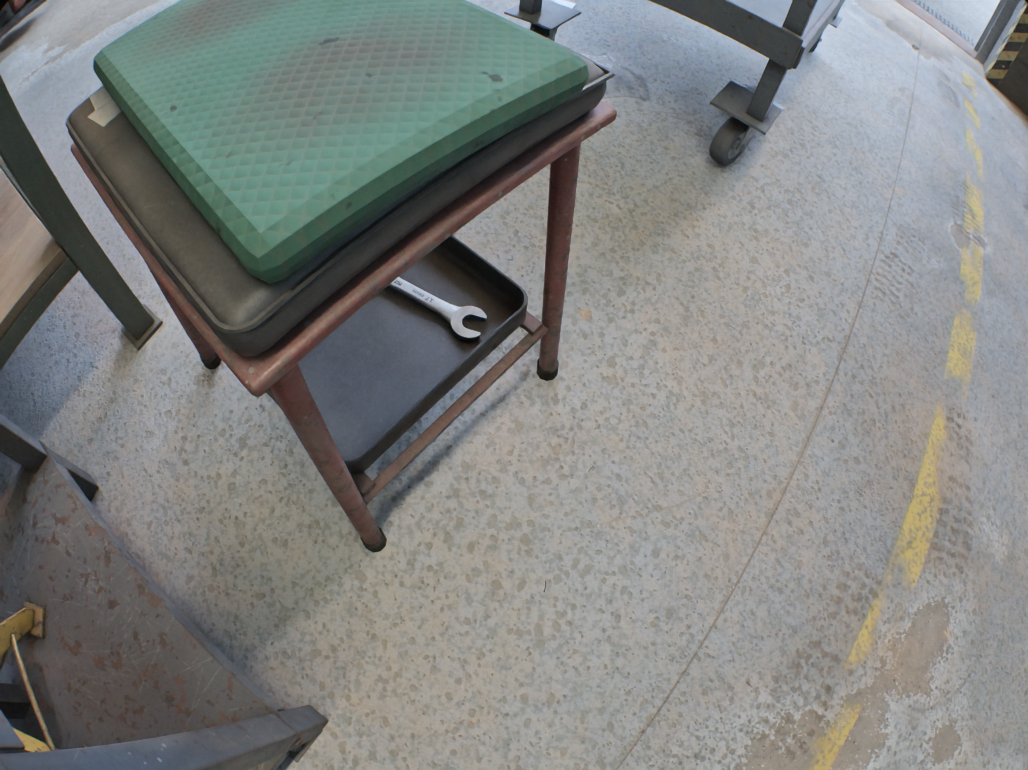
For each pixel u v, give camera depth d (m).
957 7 1.865
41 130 0.933
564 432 0.724
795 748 0.583
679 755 0.580
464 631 0.627
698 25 1.147
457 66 0.283
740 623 0.645
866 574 0.674
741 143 0.874
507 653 0.620
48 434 0.666
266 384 0.282
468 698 0.597
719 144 0.869
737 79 1.059
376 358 0.595
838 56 1.193
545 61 0.289
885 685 0.614
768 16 0.681
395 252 0.312
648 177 0.903
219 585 0.620
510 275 0.806
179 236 0.266
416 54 0.286
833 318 0.826
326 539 0.654
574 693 0.606
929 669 0.621
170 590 0.609
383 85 0.273
